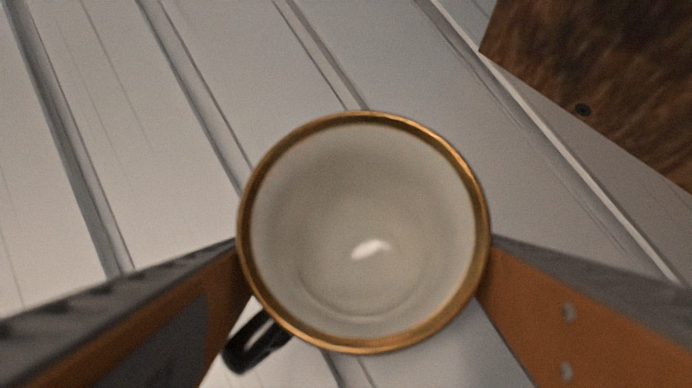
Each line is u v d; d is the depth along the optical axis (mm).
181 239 168
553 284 68
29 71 199
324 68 210
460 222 105
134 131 186
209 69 197
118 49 202
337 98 190
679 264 161
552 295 68
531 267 78
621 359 51
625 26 142
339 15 206
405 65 195
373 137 113
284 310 95
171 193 175
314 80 193
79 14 209
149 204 174
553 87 181
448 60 196
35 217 173
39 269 165
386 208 141
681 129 154
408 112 187
